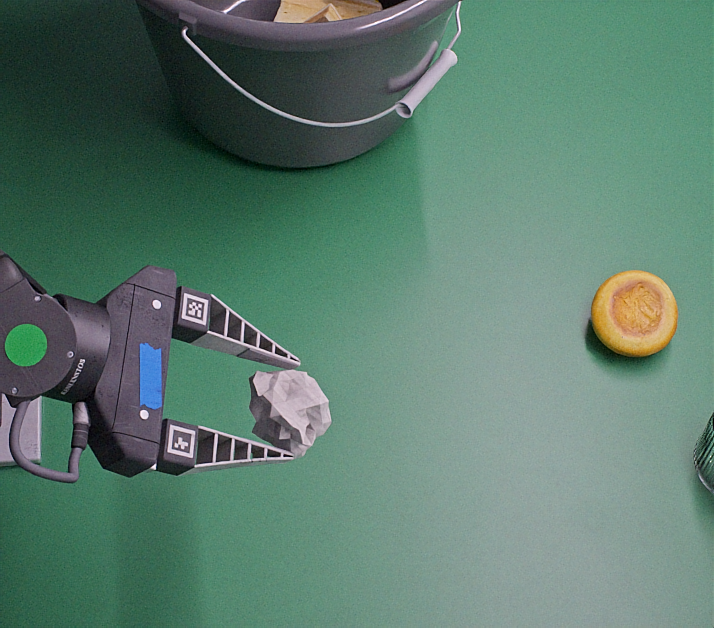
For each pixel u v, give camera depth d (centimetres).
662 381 115.8
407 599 105.2
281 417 90.1
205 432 87.8
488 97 131.5
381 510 109.0
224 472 110.3
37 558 106.0
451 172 126.6
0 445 109.9
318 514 108.6
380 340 117.1
